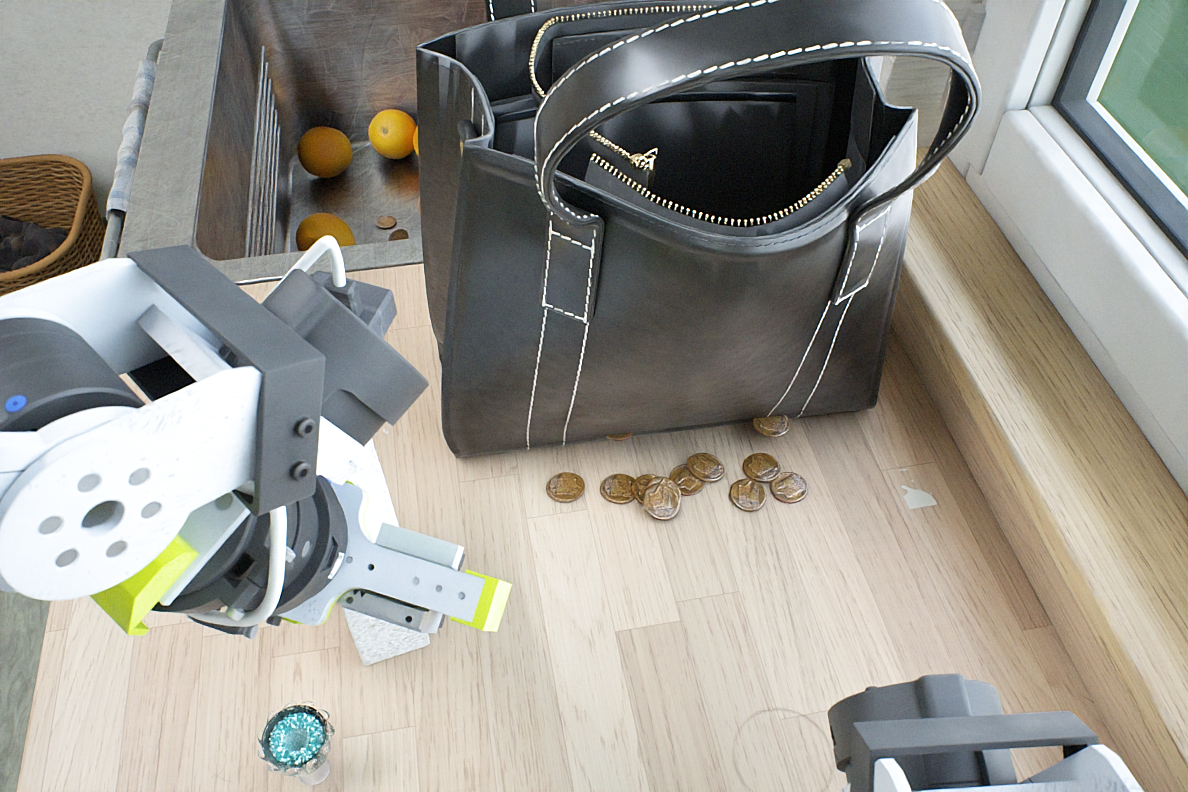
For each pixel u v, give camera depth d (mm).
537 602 589
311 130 1247
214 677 554
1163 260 548
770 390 602
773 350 531
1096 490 560
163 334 305
